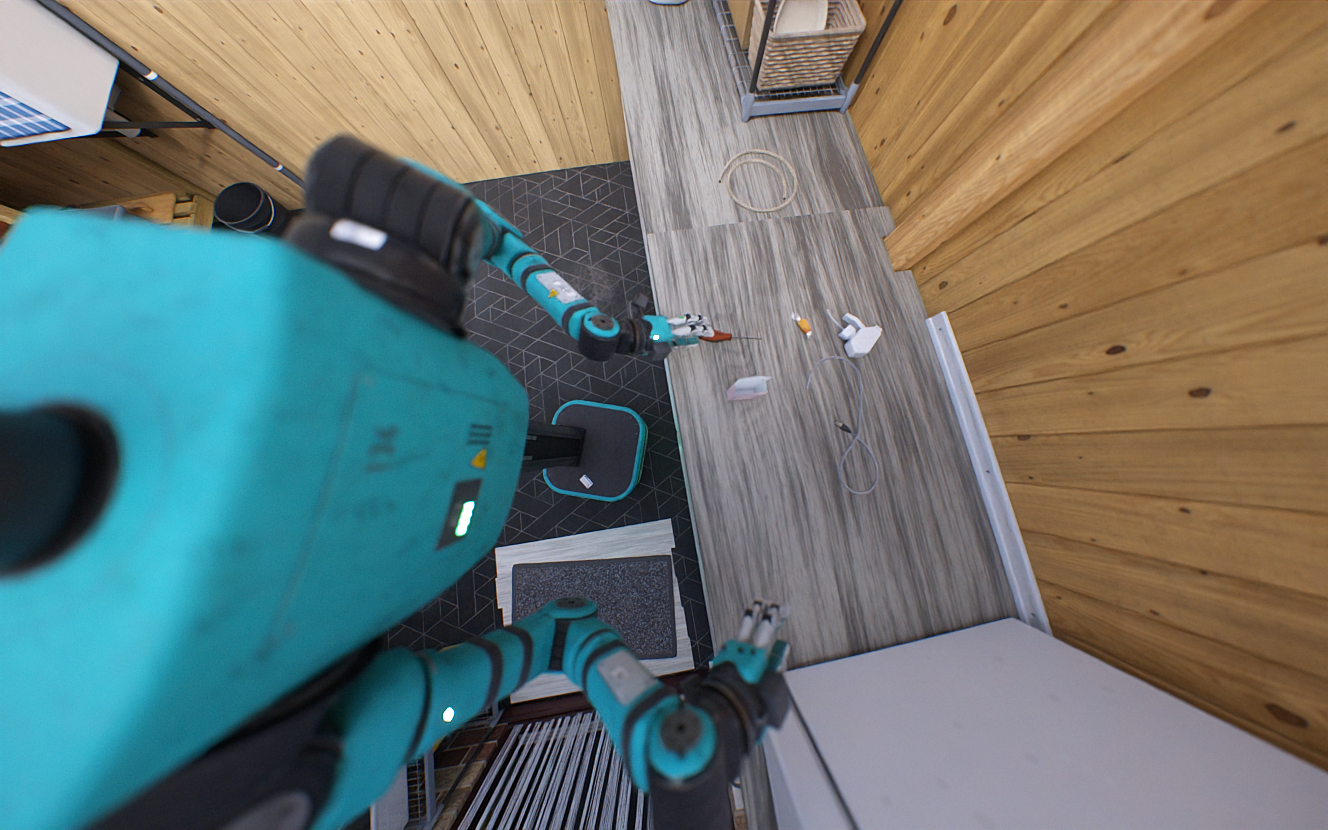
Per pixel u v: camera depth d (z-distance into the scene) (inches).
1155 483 14.42
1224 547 12.68
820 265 26.29
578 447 46.99
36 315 4.93
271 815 6.16
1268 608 11.81
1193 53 11.29
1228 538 12.55
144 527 4.34
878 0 24.65
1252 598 12.15
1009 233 18.83
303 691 6.68
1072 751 12.42
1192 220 12.22
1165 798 10.45
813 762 14.03
